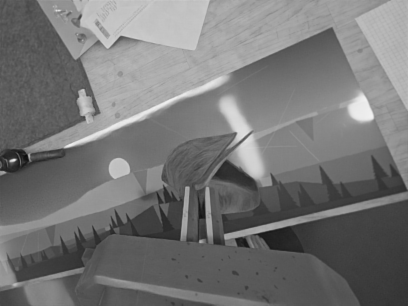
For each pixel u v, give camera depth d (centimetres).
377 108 30.6
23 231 50.6
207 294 8.2
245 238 66.5
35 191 48.9
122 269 9.6
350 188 32.0
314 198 33.4
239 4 34.9
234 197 25.9
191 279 8.8
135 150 41.4
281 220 34.8
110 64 41.9
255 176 35.6
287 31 33.2
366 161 31.2
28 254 50.6
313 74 32.5
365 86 30.8
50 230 48.3
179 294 8.5
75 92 44.1
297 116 33.4
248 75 35.0
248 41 34.8
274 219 35.1
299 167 33.7
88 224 45.4
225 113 36.4
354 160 31.6
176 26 37.7
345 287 8.6
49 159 47.3
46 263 49.2
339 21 31.2
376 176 31.0
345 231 106.8
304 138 33.3
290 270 8.5
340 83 31.6
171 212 40.0
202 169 20.2
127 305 8.5
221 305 8.0
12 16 47.6
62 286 158.9
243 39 35.0
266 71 34.2
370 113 30.8
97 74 42.9
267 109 34.5
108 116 42.7
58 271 48.4
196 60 37.3
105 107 42.8
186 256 9.7
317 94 32.5
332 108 32.0
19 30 47.3
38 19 45.7
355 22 30.7
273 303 7.6
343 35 31.2
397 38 29.5
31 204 49.5
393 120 30.1
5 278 53.2
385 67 30.0
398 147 30.1
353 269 106.8
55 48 44.9
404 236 100.3
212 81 36.7
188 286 8.5
